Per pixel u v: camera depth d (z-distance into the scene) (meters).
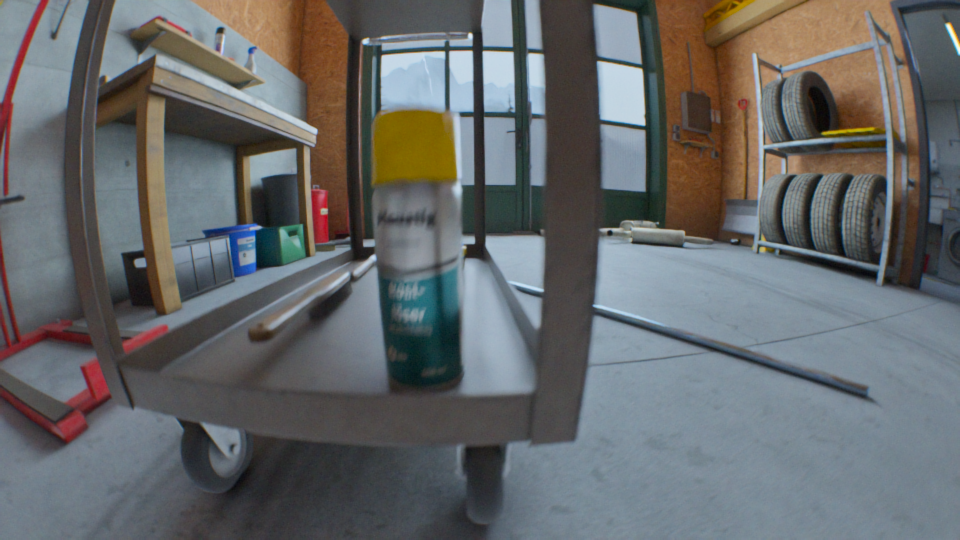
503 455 0.234
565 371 0.161
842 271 1.402
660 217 3.039
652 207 3.128
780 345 0.514
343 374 0.250
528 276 1.226
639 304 0.848
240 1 1.427
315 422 0.168
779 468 0.230
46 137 0.441
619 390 0.438
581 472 0.291
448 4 0.580
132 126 0.865
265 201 1.946
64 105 0.481
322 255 1.960
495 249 2.020
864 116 1.084
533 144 3.028
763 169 1.908
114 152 0.797
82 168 0.129
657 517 0.220
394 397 0.164
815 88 1.382
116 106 0.587
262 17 1.737
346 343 0.312
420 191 0.191
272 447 0.314
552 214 0.140
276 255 1.583
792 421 0.293
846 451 0.207
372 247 0.865
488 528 0.233
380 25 0.650
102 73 0.612
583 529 0.223
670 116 2.757
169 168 1.154
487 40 2.722
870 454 0.182
